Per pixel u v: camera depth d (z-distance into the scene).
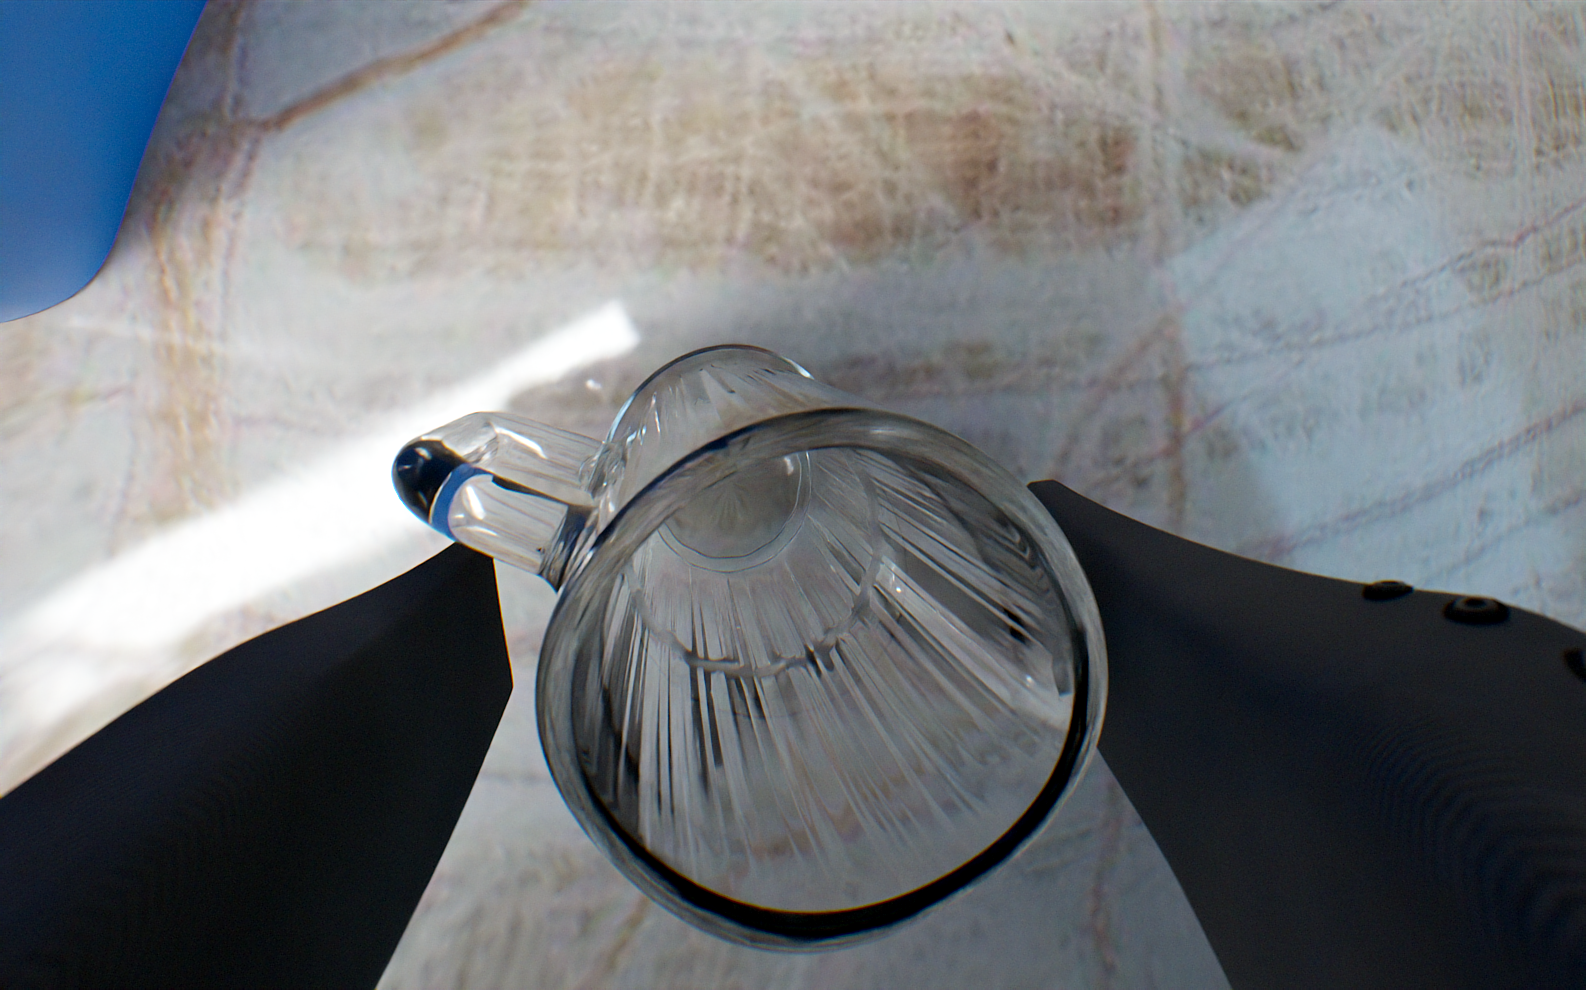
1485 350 0.223
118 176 0.159
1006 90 0.211
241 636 0.152
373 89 0.183
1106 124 0.214
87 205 0.148
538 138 0.187
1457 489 0.213
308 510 0.163
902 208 0.200
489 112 0.187
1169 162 0.215
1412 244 0.224
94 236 0.154
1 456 0.152
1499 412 0.220
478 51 0.189
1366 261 0.220
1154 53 0.221
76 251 0.149
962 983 0.164
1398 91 0.234
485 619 0.083
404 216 0.179
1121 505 0.195
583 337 0.181
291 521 0.161
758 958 0.158
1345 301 0.217
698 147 0.194
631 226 0.187
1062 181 0.209
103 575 0.150
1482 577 0.209
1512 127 0.240
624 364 0.181
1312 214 0.220
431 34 0.188
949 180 0.203
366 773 0.050
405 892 0.055
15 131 0.123
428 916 0.149
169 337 0.163
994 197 0.205
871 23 0.208
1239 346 0.209
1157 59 0.221
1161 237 0.211
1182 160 0.216
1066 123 0.212
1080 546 0.077
